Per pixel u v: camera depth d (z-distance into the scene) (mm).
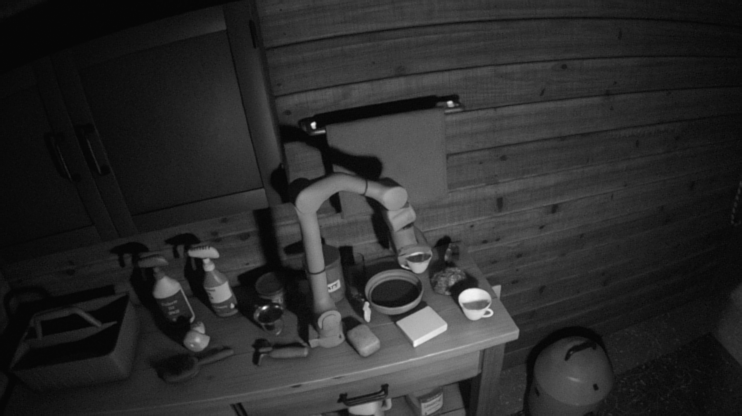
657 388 1765
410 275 1353
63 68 755
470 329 1157
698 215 1775
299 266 1437
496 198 1456
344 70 1126
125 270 1304
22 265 1201
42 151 839
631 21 1190
